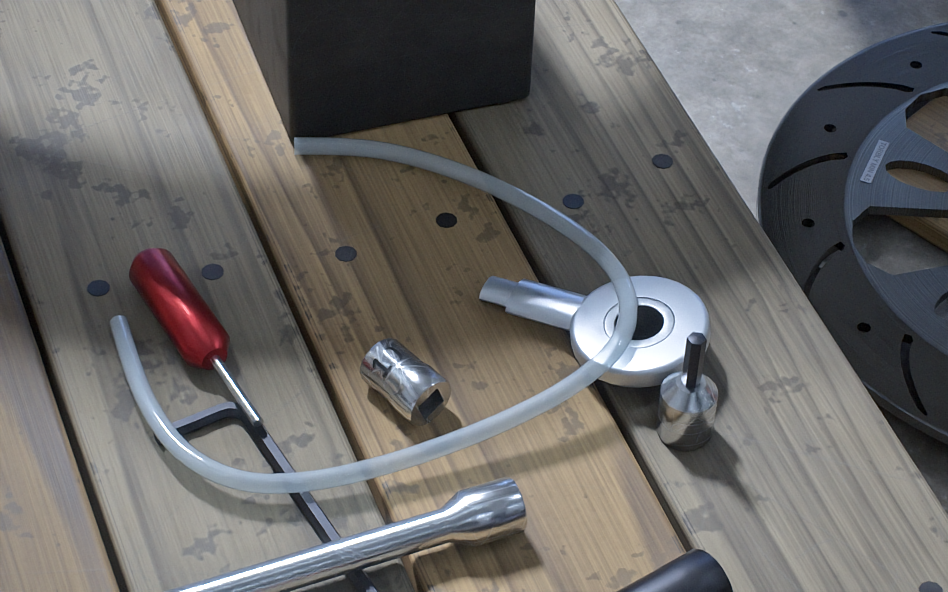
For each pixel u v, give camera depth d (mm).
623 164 944
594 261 906
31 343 867
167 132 948
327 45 914
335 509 818
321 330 876
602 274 901
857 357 1009
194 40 988
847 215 1070
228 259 900
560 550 809
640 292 871
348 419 849
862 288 1038
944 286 1041
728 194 934
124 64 976
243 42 988
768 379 867
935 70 1142
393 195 927
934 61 1146
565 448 841
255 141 946
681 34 1181
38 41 984
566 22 1004
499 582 799
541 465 835
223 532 809
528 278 898
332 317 881
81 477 827
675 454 840
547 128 958
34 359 861
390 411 850
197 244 905
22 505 814
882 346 1014
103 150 940
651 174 941
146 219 913
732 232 919
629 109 967
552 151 948
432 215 920
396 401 838
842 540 816
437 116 960
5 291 884
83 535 806
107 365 860
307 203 923
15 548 801
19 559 798
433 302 888
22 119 950
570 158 946
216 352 850
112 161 935
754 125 1135
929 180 1095
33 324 892
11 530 807
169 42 987
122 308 880
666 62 1165
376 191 929
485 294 883
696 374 823
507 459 836
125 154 938
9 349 864
